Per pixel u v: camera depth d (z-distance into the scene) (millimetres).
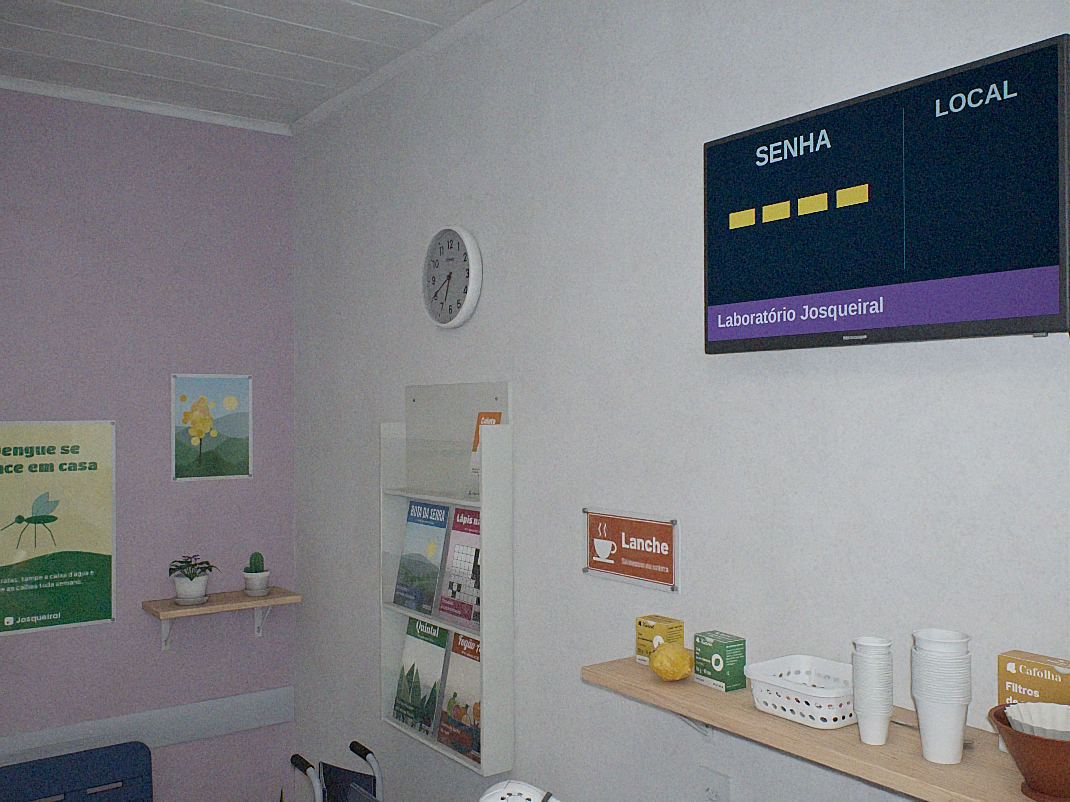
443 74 2545
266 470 3290
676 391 1848
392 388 2771
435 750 2575
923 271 1366
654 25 1898
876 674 1288
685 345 1829
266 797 3279
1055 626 1279
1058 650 1276
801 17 1613
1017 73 1259
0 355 2830
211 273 3188
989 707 1352
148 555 3065
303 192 3287
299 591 3311
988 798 1119
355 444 2964
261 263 3287
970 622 1374
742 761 1715
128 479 3032
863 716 1299
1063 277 1213
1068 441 1266
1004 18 1336
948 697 1216
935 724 1225
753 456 1695
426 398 2591
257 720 3251
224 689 3200
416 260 2660
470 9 2366
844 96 1545
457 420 2464
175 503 3114
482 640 2227
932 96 1356
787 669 1521
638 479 1934
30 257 2878
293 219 3353
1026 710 1176
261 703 3260
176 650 3112
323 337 3154
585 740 2068
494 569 2244
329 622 3115
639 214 1933
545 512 2183
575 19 2098
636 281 1940
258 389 3276
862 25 1518
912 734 1338
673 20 1856
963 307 1318
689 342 1821
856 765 1245
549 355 2172
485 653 2228
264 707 3266
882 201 1419
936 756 1229
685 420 1829
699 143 1801
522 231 2256
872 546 1503
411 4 2335
